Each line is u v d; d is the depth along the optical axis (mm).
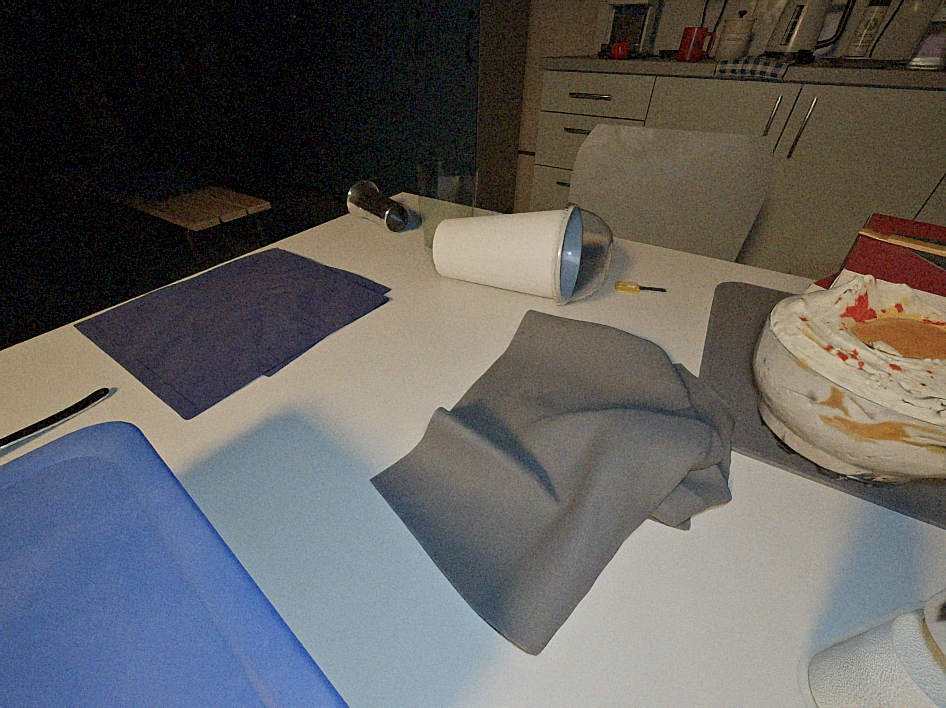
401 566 198
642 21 1580
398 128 2271
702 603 187
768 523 219
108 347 329
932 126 1164
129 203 1525
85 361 318
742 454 255
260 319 361
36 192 2993
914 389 188
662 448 204
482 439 228
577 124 1674
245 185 3214
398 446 257
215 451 251
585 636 176
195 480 235
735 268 469
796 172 1376
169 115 4251
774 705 159
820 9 1356
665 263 477
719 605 187
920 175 1225
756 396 293
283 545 206
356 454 251
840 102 1238
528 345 331
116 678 111
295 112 2644
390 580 193
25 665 113
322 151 2692
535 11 2046
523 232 356
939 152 1181
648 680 164
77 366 314
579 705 158
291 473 240
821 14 1364
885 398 188
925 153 1197
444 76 1971
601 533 187
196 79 3743
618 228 983
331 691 108
